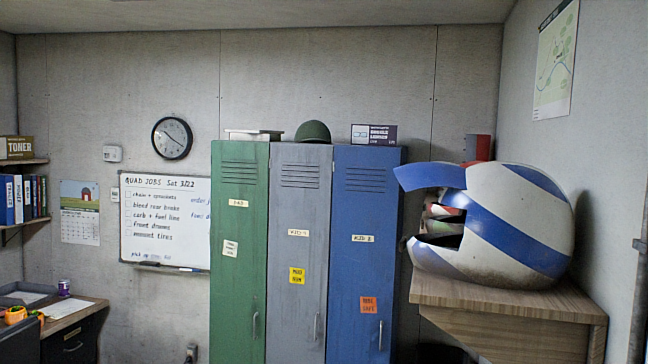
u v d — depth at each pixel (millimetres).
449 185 926
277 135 2403
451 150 2391
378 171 2037
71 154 2963
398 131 2447
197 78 2698
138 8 2236
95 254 2993
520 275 861
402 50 2402
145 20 2480
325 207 2112
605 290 789
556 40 1218
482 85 2324
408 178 979
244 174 2194
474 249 881
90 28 2731
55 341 2626
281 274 2198
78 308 2768
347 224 2095
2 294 2933
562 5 1179
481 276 888
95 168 2929
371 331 2117
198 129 2729
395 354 2529
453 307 823
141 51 2770
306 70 2536
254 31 2586
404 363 2563
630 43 748
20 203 2787
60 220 3035
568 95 1076
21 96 3014
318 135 2229
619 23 799
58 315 2656
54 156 2997
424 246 967
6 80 2939
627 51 758
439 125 2393
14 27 2778
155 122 2794
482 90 2326
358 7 2084
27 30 2853
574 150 1011
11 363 2125
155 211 2838
